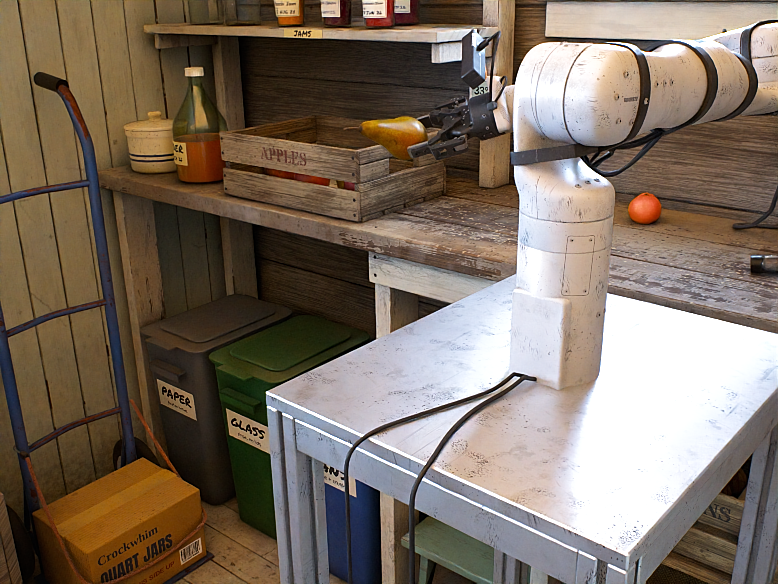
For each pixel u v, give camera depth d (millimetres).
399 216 1543
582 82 712
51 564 1831
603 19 1556
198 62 2182
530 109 755
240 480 2040
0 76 1783
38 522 1811
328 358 1925
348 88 2029
